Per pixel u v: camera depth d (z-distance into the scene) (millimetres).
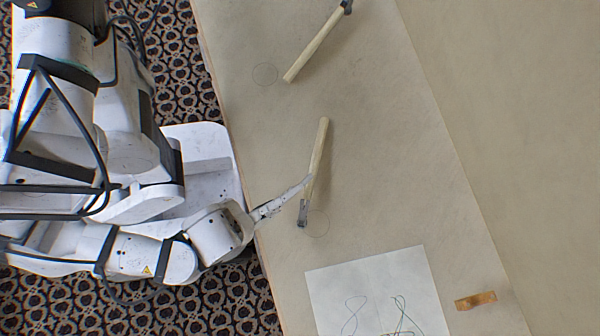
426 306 1185
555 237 950
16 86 658
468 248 1224
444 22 1148
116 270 907
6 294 2061
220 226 915
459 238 1230
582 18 717
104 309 2047
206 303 2055
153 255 894
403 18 1389
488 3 945
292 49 1367
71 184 697
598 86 724
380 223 1239
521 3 846
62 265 888
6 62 2343
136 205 1533
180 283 895
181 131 1855
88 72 698
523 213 1043
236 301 2058
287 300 1188
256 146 1291
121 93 922
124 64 974
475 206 1252
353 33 1382
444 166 1280
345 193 1259
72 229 906
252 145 1292
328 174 1272
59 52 668
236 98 1327
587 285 894
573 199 860
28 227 840
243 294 2066
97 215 1720
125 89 955
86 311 2044
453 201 1255
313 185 1213
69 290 2066
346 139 1298
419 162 1282
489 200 1183
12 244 837
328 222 1239
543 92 856
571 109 797
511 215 1097
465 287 1198
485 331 1172
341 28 1386
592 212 820
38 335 2018
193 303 2055
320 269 1207
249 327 2031
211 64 1353
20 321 2032
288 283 1198
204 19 1391
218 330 2027
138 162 1122
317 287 1196
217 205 936
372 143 1295
